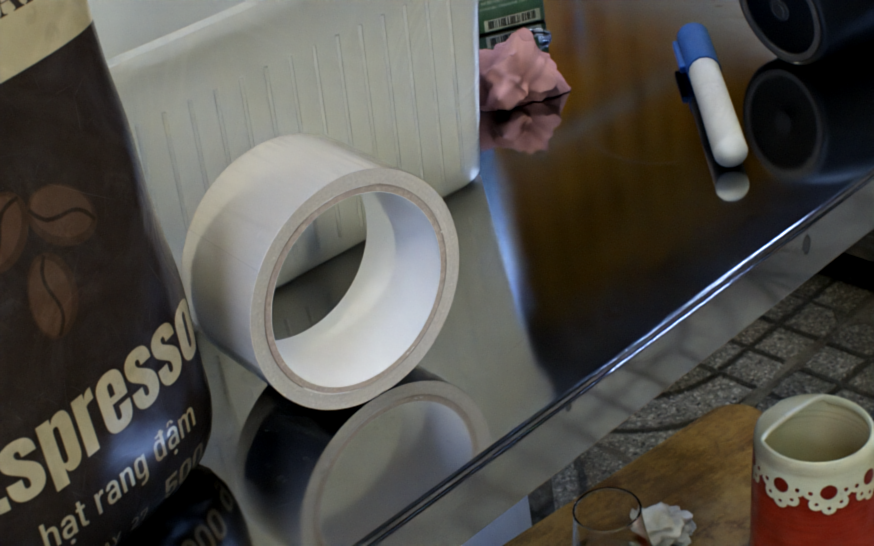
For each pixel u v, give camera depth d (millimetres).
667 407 1859
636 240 650
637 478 1087
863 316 1961
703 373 1907
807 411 952
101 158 476
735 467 1081
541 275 637
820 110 729
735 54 798
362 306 607
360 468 543
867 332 1930
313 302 645
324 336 603
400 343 585
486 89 782
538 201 692
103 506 490
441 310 586
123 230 482
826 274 2059
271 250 525
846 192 662
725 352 1939
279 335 626
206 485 547
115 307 480
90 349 474
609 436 1827
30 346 453
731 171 690
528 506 1249
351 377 575
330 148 559
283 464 551
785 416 923
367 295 608
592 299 615
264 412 581
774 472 905
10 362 448
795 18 754
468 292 634
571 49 834
